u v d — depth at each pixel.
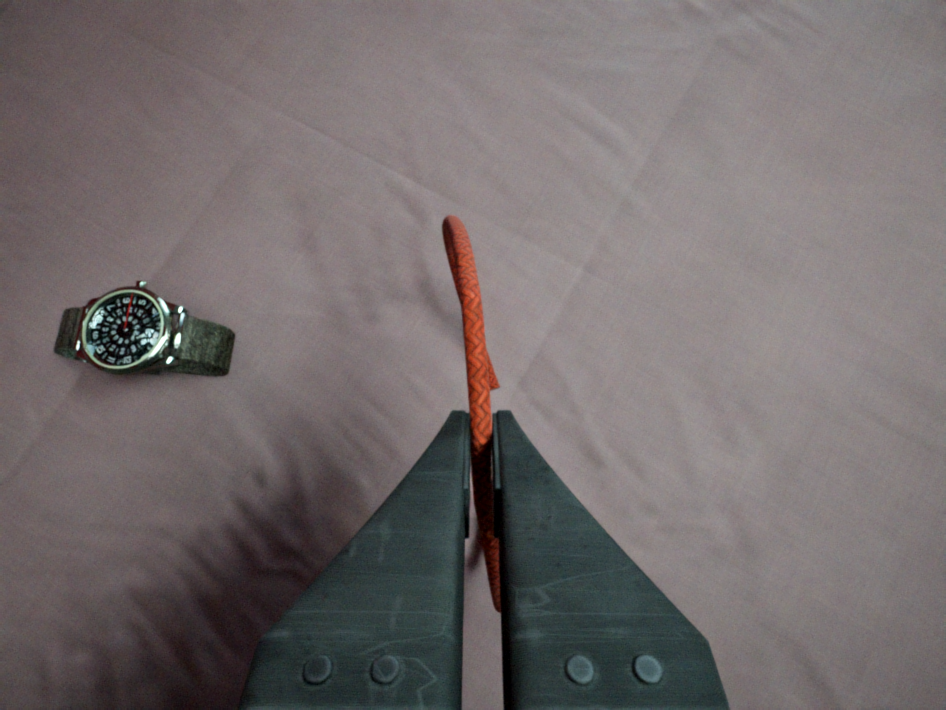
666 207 0.305
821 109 0.316
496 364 0.288
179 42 0.336
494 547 0.166
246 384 0.289
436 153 0.316
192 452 0.282
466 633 0.261
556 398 0.284
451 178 0.312
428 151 0.316
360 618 0.099
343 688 0.089
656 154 0.312
